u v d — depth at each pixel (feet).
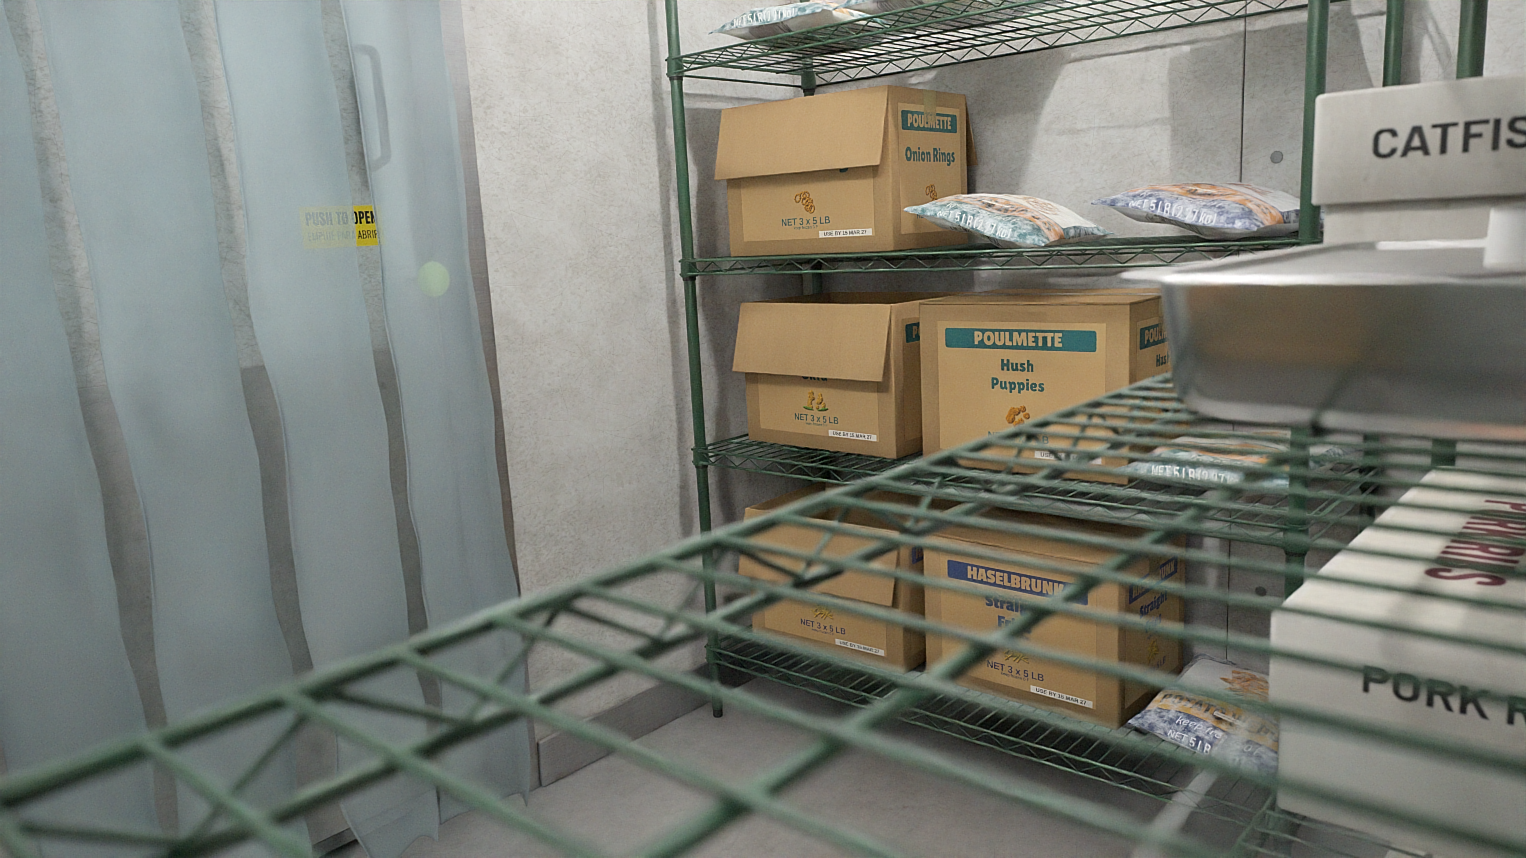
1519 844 0.525
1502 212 1.559
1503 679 2.388
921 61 7.595
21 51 4.915
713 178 7.809
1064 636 6.353
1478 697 0.690
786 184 7.042
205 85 5.516
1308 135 4.667
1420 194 2.349
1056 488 1.278
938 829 6.332
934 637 7.006
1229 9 6.216
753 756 7.331
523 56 6.505
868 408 6.955
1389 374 1.377
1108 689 6.220
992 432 6.395
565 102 6.766
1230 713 5.825
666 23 7.038
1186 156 6.519
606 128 7.030
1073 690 6.376
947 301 6.468
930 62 7.549
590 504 7.202
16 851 0.598
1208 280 1.455
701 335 7.855
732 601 8.364
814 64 8.204
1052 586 6.348
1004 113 7.250
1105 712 6.260
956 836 6.250
